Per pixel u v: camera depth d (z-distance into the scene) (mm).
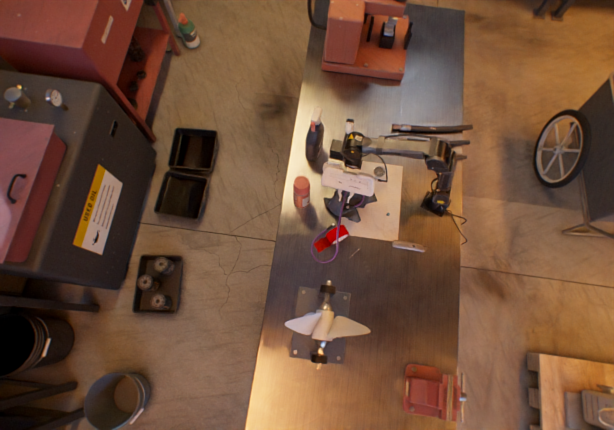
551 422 2016
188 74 2721
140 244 2366
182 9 2884
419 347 1366
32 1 1743
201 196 2417
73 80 1769
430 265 1451
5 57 1835
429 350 1364
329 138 1594
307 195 1381
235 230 2403
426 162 1152
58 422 1851
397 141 1182
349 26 1432
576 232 2422
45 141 1522
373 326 1383
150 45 2529
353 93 1658
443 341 1373
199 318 2248
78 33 1700
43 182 1546
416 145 1156
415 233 1484
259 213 2438
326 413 1299
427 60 1716
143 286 2174
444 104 1652
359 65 1641
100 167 1851
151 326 2230
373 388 1324
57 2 1745
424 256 1460
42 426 1738
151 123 2605
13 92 1660
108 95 1836
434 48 1735
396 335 1376
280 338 1366
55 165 1606
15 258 1458
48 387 1925
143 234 2384
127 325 2229
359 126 1612
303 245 1463
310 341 1350
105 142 1865
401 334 1377
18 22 1709
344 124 1614
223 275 2322
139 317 2243
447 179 1250
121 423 1928
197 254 2356
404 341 1371
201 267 2333
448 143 1146
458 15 1792
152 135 2509
